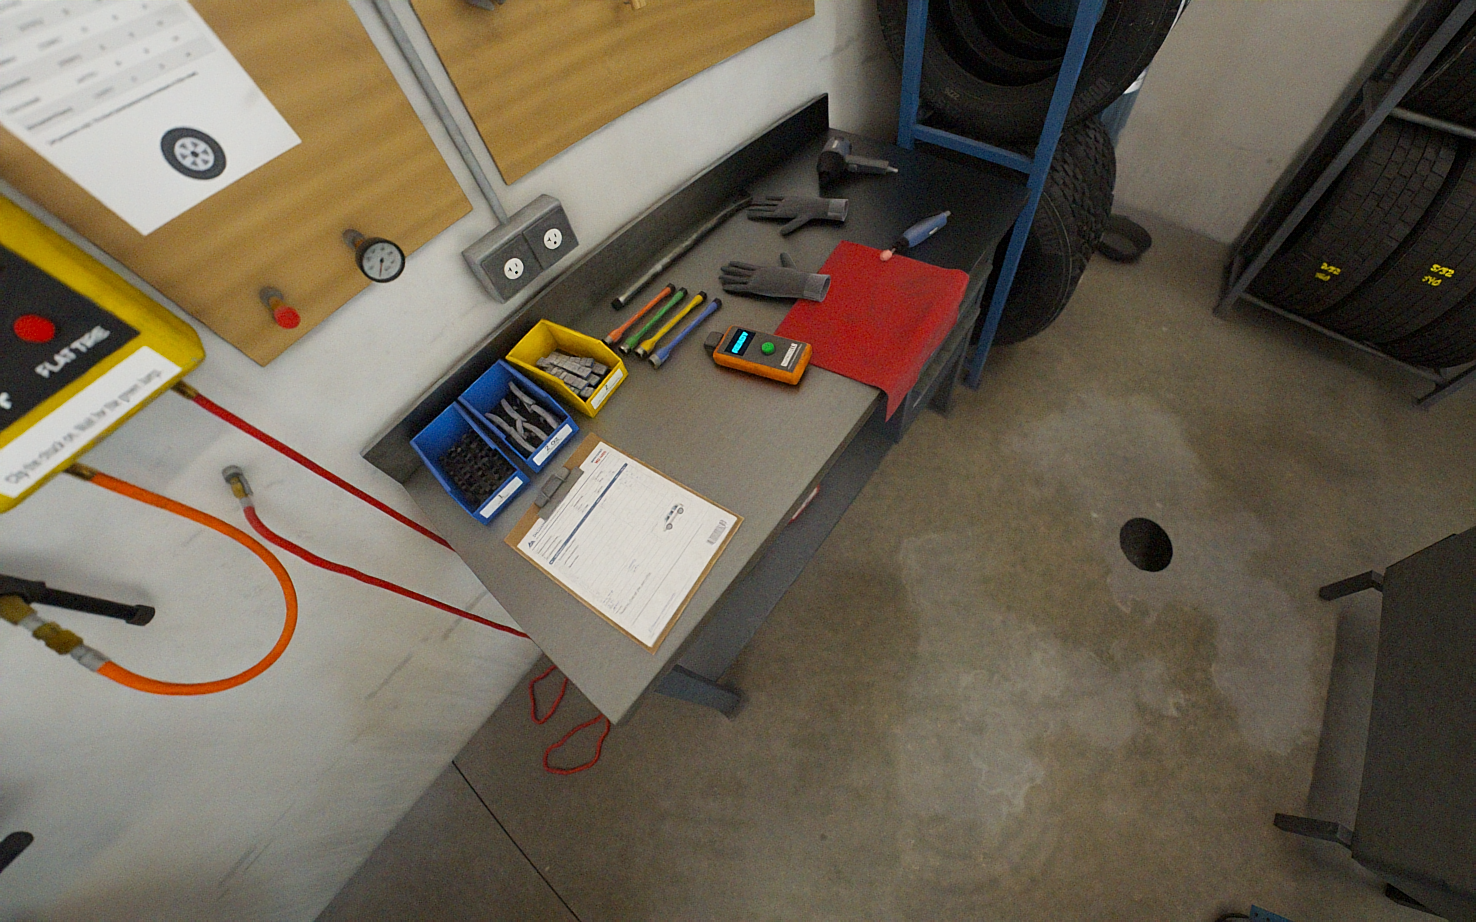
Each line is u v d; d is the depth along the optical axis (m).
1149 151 2.220
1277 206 1.846
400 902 1.152
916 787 1.244
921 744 1.302
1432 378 1.603
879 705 1.369
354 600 0.862
